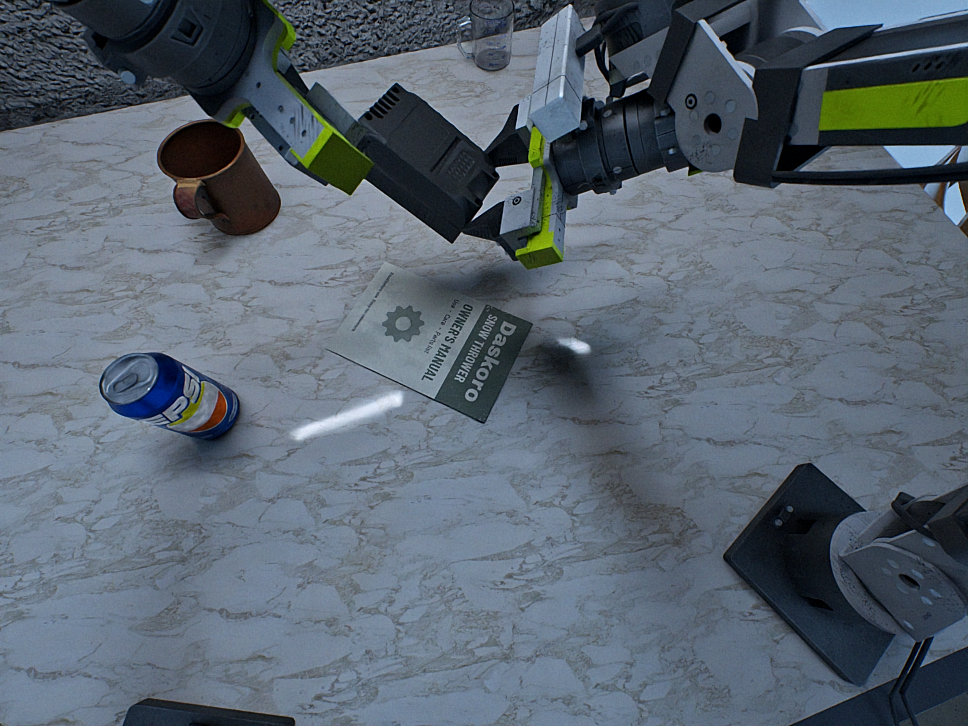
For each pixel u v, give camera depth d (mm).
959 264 549
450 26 968
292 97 193
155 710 353
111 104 931
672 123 269
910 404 476
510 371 488
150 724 350
